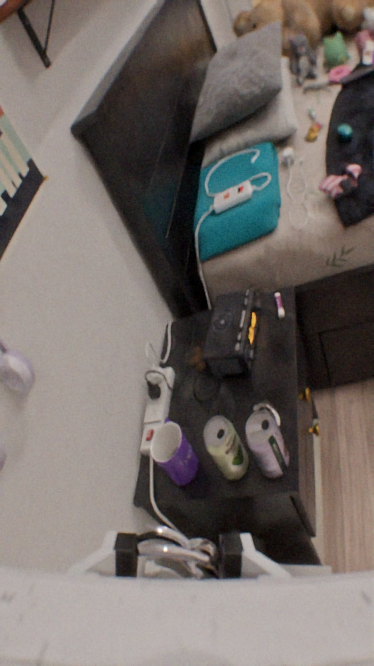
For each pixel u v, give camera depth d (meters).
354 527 1.172
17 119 0.773
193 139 1.436
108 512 0.865
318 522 1.175
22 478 0.666
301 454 0.897
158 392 1.021
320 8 1.698
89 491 0.820
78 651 0.099
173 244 1.247
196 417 0.979
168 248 1.177
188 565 0.167
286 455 0.769
